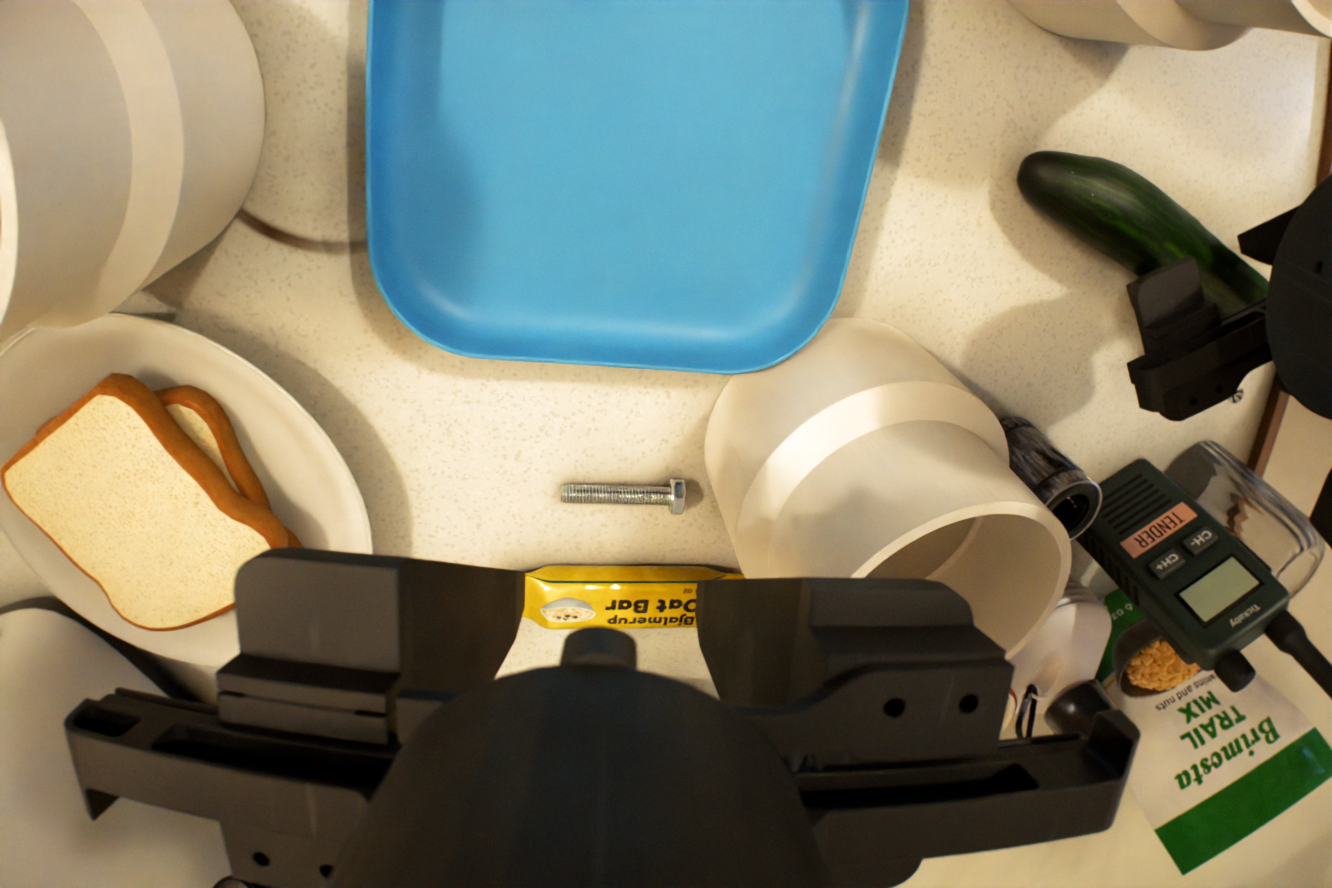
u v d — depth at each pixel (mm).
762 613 122
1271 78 242
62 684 254
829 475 220
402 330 251
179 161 151
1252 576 268
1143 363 213
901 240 264
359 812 79
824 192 244
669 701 70
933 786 93
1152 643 380
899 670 87
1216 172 266
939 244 267
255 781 78
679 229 246
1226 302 262
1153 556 310
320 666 96
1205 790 307
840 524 204
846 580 104
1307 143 262
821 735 87
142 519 239
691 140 229
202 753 86
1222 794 302
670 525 324
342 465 255
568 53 207
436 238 233
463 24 196
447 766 58
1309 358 120
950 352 297
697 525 326
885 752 88
